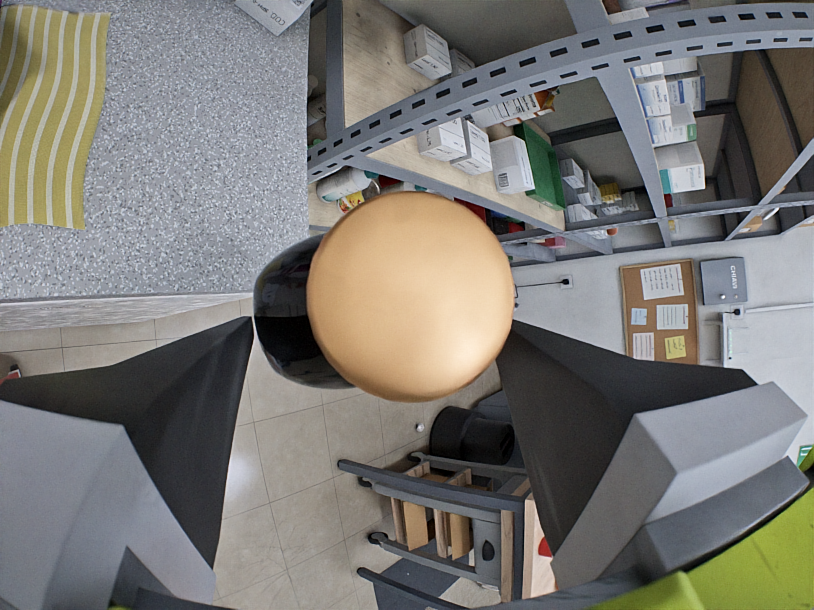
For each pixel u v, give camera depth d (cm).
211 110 37.4
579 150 156.1
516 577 107.5
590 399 5.4
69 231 25.2
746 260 173.5
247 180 41.5
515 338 8.6
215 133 38.0
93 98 25.6
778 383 159.3
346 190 95.1
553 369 6.7
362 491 168.2
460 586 224.7
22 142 19.9
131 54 28.3
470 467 168.6
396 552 152.3
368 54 59.9
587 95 106.6
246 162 41.4
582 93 105.6
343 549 154.2
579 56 32.6
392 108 48.4
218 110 38.1
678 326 203.5
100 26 24.2
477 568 126.4
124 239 30.0
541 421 7.1
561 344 7.6
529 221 117.0
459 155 72.5
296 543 135.9
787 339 156.0
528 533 101.8
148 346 103.2
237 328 8.4
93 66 24.8
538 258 225.4
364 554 163.4
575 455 5.7
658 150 96.7
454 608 124.1
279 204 45.0
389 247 5.5
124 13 26.2
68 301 29.1
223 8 37.0
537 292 264.3
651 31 27.2
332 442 158.4
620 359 6.6
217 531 5.9
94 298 29.7
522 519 106.8
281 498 134.7
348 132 53.7
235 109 40.0
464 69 77.0
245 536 119.1
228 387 7.6
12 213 20.0
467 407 243.6
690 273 197.4
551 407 6.7
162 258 33.2
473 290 5.7
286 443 140.6
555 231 137.1
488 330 5.8
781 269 157.8
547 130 135.9
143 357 6.0
